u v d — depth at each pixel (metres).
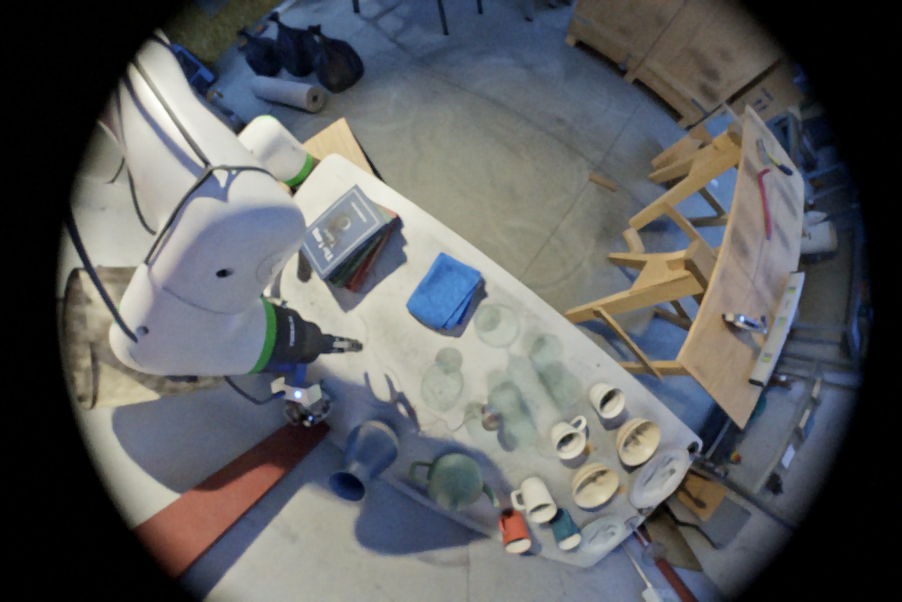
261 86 1.085
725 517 0.693
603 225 1.254
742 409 0.462
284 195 0.140
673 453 0.454
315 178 0.510
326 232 0.427
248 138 0.344
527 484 0.470
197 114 0.090
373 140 1.266
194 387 0.220
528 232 1.252
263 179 0.125
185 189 0.084
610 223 1.254
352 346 0.345
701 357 0.467
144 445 0.159
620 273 1.247
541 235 1.251
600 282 1.246
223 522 0.162
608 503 0.489
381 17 1.304
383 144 1.265
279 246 0.139
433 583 0.292
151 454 0.160
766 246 0.476
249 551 0.170
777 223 0.479
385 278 0.504
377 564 0.279
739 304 0.471
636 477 0.456
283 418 0.448
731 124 0.516
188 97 0.089
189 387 0.210
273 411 0.441
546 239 1.251
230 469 0.233
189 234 0.090
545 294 1.244
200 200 0.090
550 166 1.262
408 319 0.502
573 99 1.277
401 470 0.493
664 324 1.240
